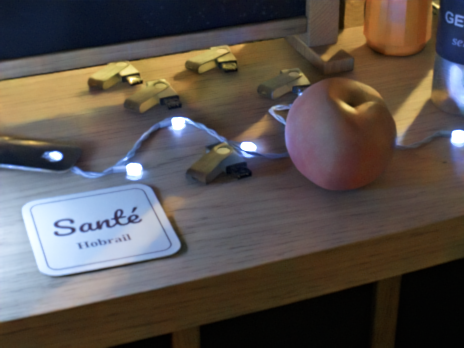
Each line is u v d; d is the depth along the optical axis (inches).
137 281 24.47
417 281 34.15
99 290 24.09
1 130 31.40
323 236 26.44
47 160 29.77
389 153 27.71
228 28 34.95
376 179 29.15
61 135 31.20
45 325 23.35
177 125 31.98
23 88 34.17
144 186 28.44
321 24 36.24
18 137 31.01
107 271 24.81
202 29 34.74
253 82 34.96
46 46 32.67
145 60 36.47
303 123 27.61
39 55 32.58
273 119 32.48
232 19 35.06
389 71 35.97
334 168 27.25
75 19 32.70
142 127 31.81
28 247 25.64
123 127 31.78
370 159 27.30
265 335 32.33
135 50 33.81
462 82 32.25
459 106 32.63
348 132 27.07
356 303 33.39
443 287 34.82
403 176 29.32
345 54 35.96
